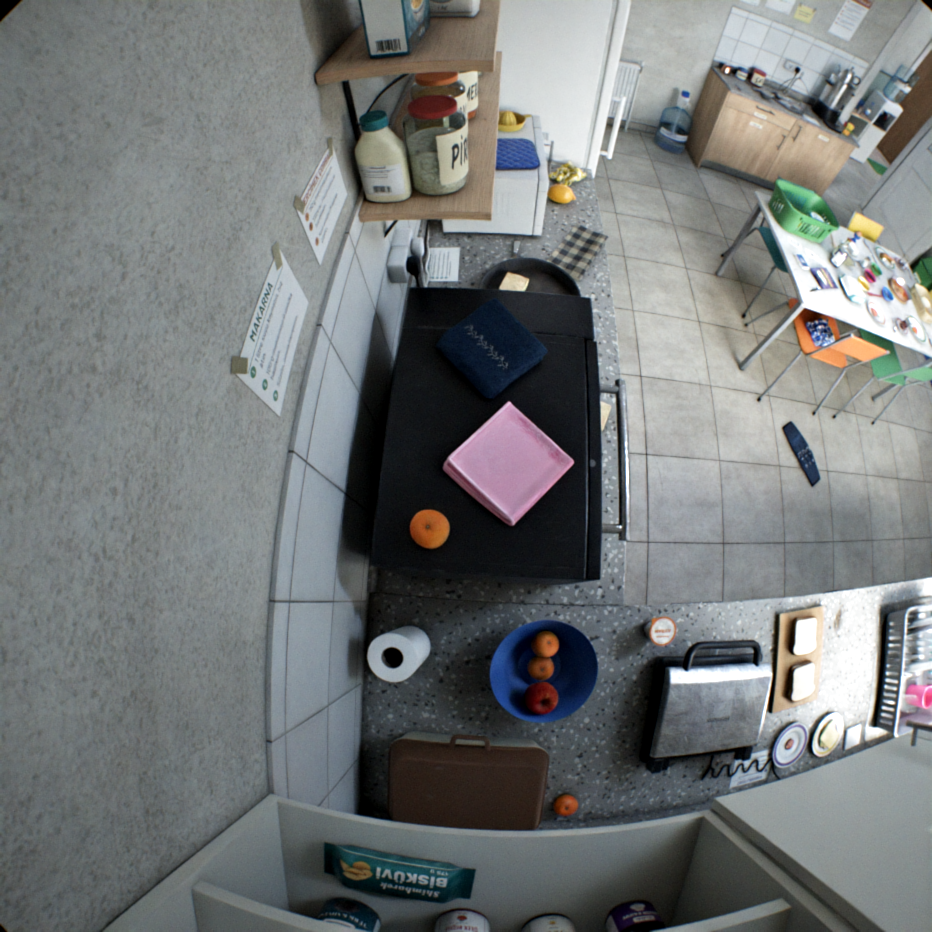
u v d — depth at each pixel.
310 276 0.582
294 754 0.544
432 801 0.773
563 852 0.414
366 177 0.653
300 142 0.443
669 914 0.364
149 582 0.293
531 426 0.778
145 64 0.158
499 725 0.973
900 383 1.699
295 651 0.589
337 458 0.770
